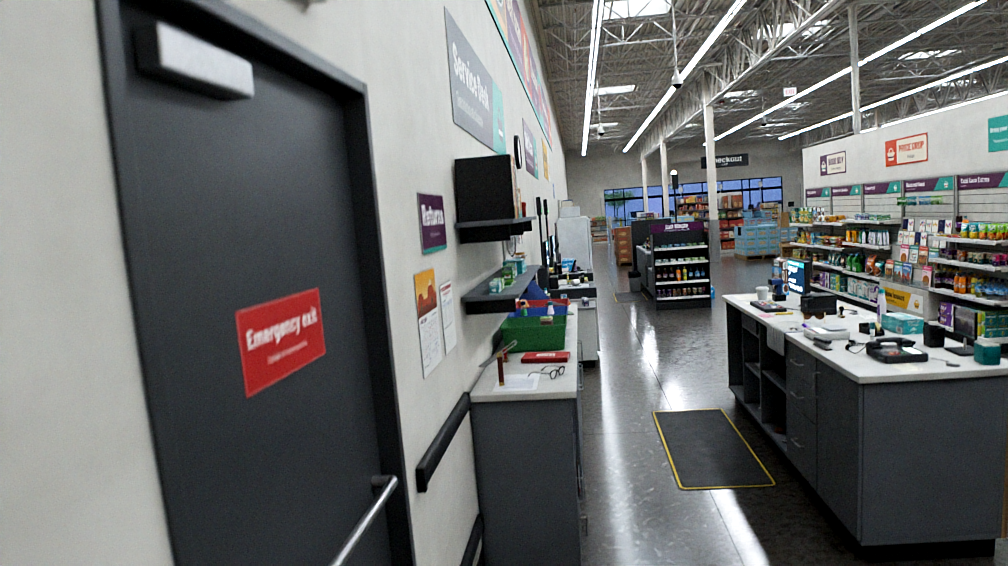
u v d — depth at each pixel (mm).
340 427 1510
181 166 953
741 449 4167
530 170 7649
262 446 1141
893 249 8121
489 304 2893
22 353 591
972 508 2645
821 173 10912
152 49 851
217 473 995
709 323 8660
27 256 604
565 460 2839
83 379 667
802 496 3448
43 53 634
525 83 7701
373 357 1741
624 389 5839
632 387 5882
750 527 3172
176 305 922
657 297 10177
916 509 2676
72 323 657
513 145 5766
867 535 2716
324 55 1412
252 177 1169
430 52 2519
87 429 667
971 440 2610
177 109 950
